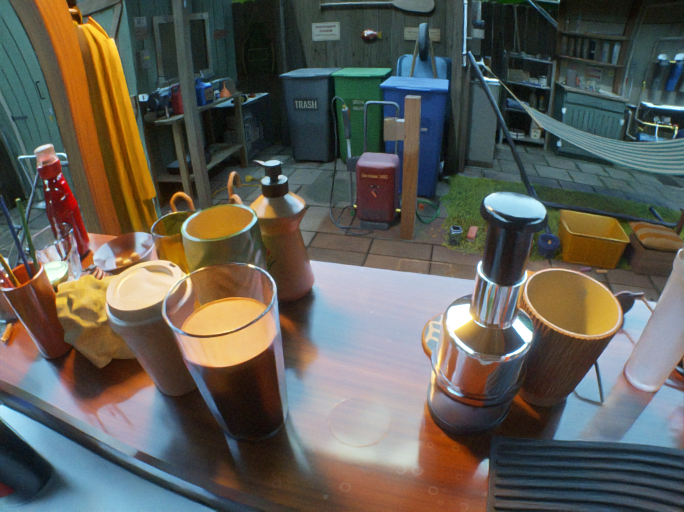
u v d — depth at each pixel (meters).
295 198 0.463
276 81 4.258
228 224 0.446
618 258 2.263
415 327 0.466
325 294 0.524
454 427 0.332
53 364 0.406
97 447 0.462
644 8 3.380
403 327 0.467
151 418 0.356
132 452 0.323
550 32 3.893
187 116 2.698
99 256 0.559
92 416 0.349
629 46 3.658
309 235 2.786
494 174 3.718
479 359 0.283
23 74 2.871
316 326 0.473
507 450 0.311
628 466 0.275
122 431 0.338
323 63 4.023
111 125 1.077
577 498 0.260
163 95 2.824
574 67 4.022
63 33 0.847
